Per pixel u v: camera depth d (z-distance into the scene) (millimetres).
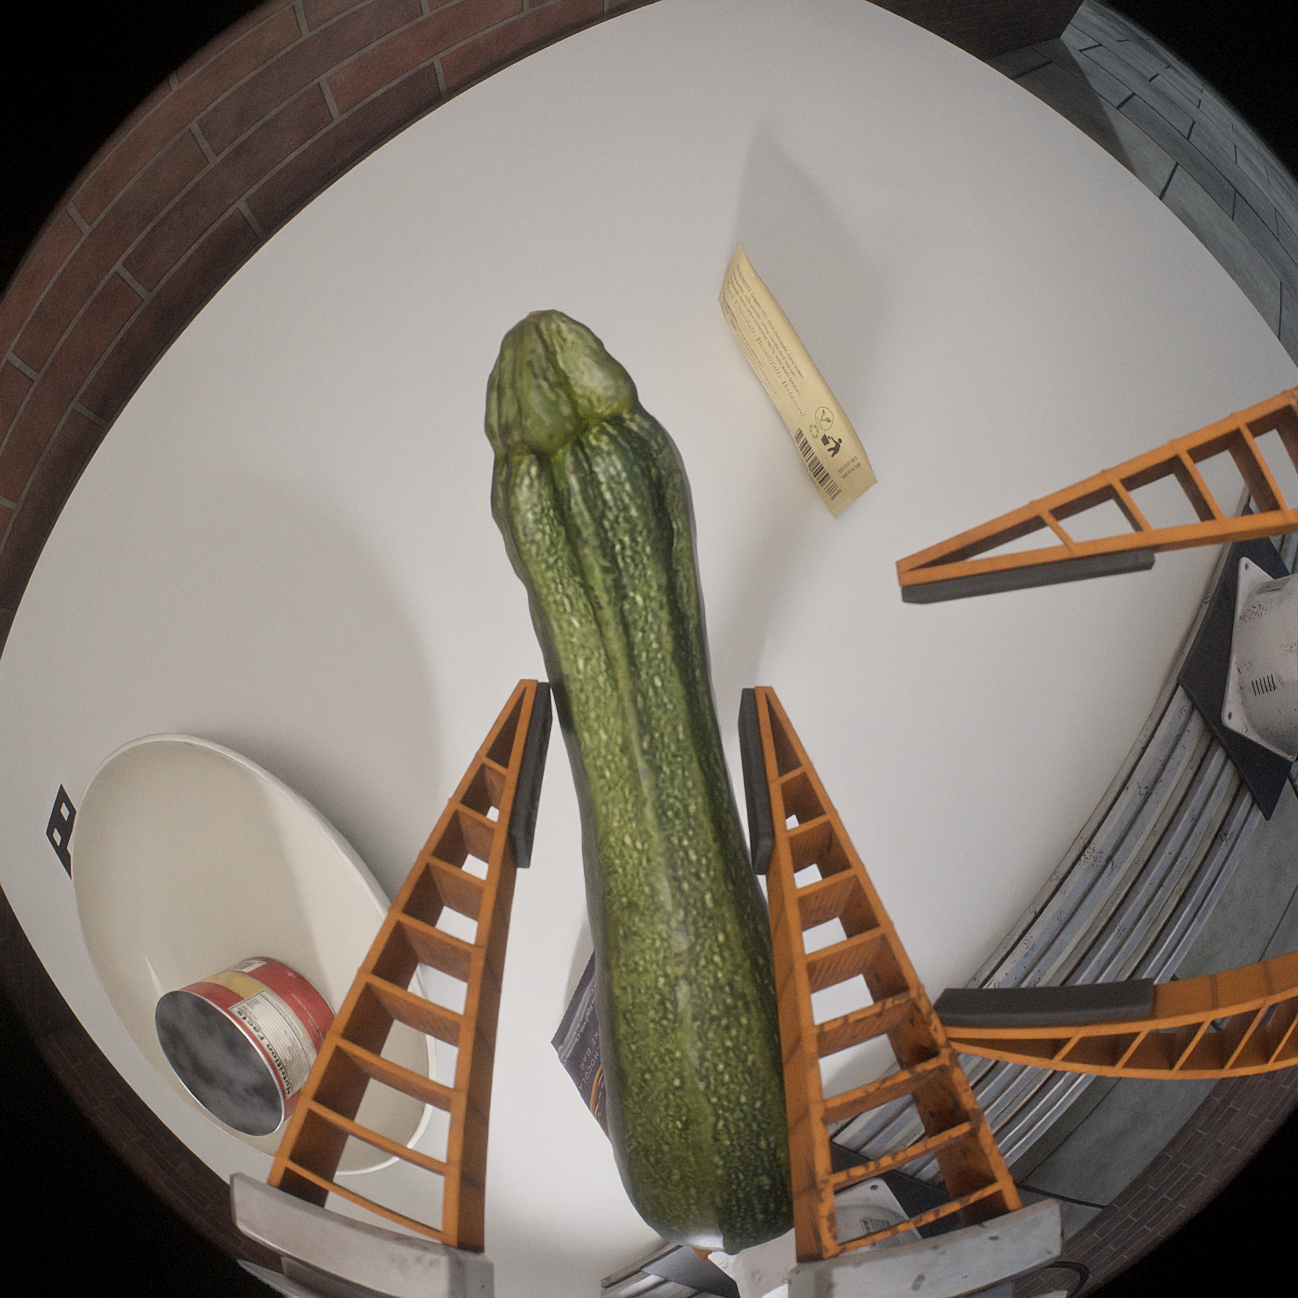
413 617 385
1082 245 453
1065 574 71
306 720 374
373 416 395
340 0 227
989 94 473
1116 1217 941
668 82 440
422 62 389
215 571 378
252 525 383
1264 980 53
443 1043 360
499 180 419
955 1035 76
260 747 370
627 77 439
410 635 384
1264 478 54
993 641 408
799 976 74
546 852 378
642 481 104
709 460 406
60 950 328
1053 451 425
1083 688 410
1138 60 1607
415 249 409
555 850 378
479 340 404
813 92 450
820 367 417
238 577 379
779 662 397
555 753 384
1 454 271
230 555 380
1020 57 1396
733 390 411
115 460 378
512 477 104
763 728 110
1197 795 378
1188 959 1122
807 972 75
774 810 96
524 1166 353
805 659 398
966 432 421
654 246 419
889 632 403
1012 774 400
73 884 280
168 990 325
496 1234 341
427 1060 308
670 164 429
